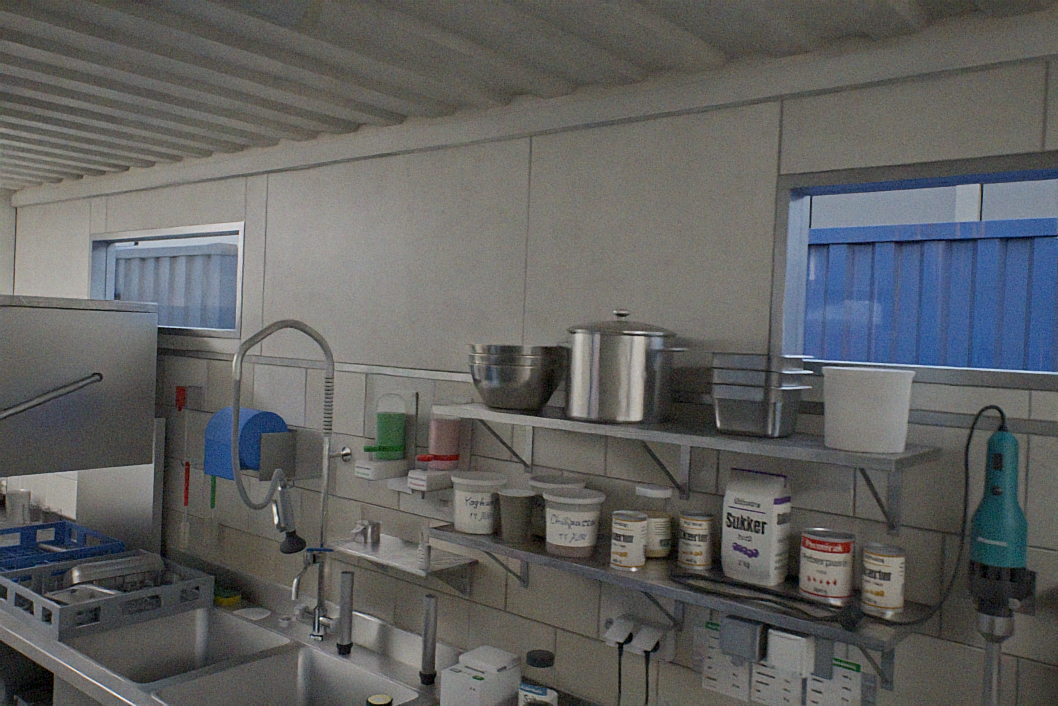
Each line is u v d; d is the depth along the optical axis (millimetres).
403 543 2576
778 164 1903
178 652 2960
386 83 2302
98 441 3244
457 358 2497
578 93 2237
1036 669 1580
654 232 2093
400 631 2583
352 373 2786
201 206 3364
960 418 1664
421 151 2598
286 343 3009
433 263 2564
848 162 1805
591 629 2190
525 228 2346
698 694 2001
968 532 1653
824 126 1838
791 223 1890
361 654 2618
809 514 1844
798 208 1915
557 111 2229
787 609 1621
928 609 1662
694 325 2022
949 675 1670
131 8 1797
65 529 3709
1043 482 1577
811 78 1813
